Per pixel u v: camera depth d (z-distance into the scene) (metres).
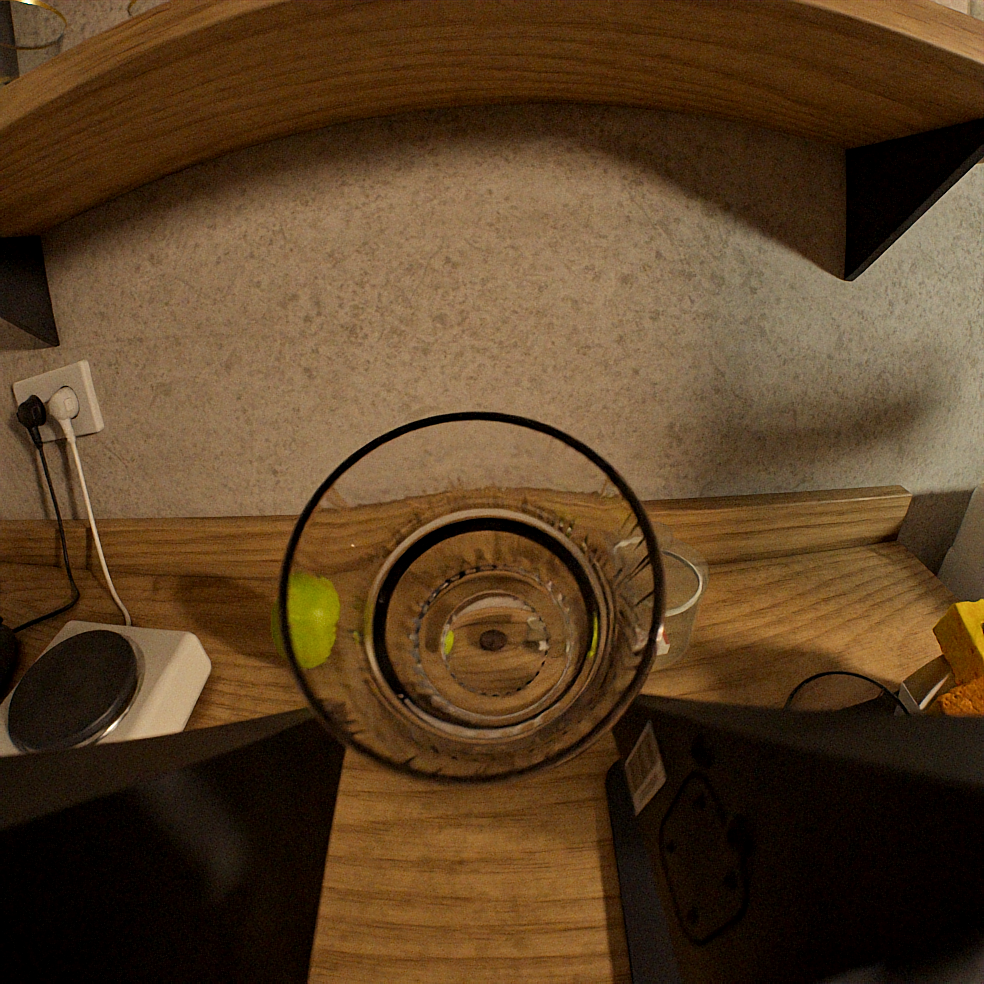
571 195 0.308
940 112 0.148
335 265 0.334
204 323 0.351
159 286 0.332
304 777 0.069
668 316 0.348
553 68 0.206
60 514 0.448
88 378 0.364
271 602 0.406
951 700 0.147
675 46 0.162
